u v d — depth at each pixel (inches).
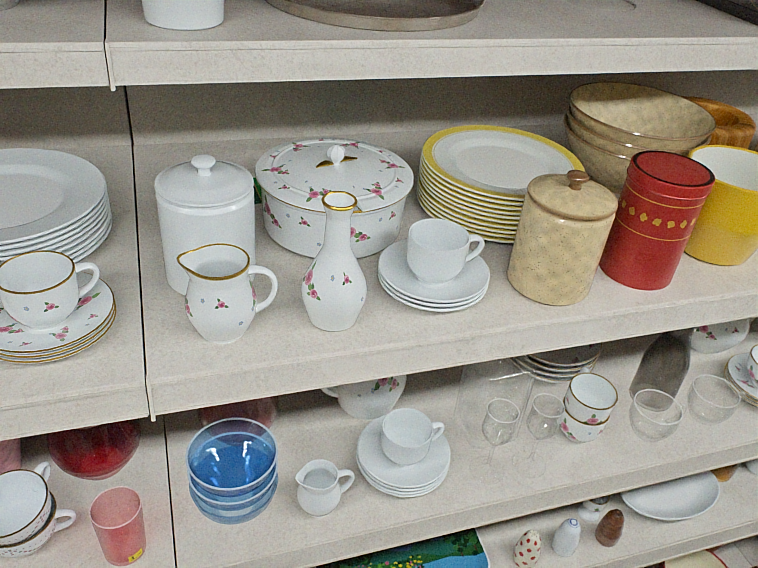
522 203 35.33
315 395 44.70
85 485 37.65
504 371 48.19
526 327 32.38
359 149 37.49
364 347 29.92
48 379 26.75
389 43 30.17
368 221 33.55
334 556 36.98
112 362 27.81
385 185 34.51
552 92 51.24
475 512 39.18
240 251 28.70
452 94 48.72
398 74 30.84
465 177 36.95
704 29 36.63
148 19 28.64
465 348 31.70
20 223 31.20
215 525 36.36
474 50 31.55
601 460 42.37
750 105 58.23
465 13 32.38
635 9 38.99
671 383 48.72
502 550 47.93
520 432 43.66
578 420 41.66
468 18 33.11
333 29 30.63
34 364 27.33
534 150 40.84
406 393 45.58
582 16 36.58
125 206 37.62
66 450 39.43
